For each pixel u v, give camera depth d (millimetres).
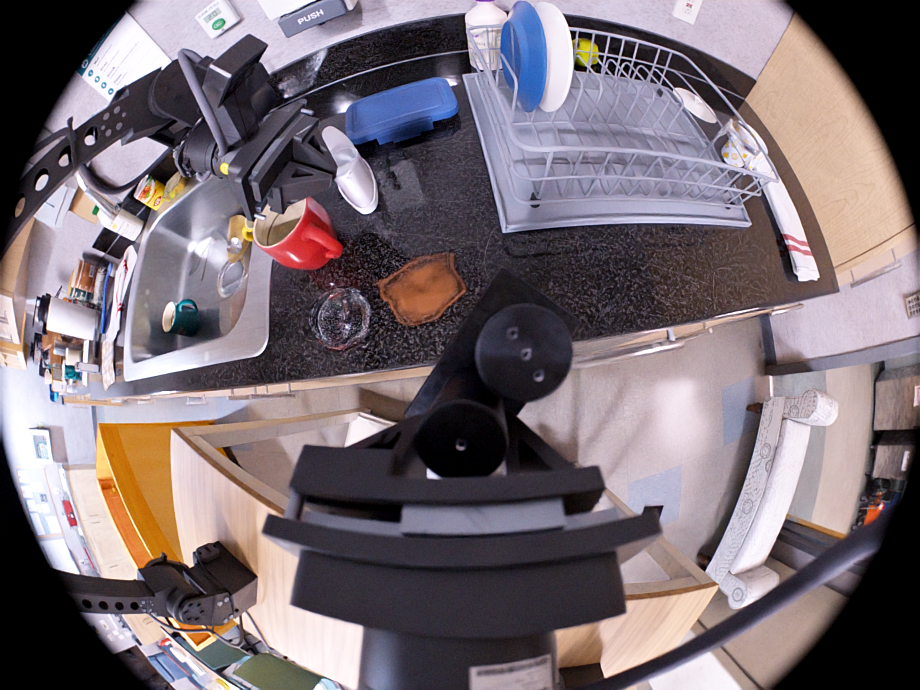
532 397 96
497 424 98
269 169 175
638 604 224
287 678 481
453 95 361
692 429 1085
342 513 77
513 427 116
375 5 277
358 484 71
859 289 308
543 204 344
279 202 218
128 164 325
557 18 176
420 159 376
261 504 292
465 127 379
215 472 305
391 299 347
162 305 544
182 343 600
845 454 725
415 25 338
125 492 467
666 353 1154
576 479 67
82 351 494
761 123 337
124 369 406
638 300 318
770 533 573
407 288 347
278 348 355
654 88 366
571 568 51
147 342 481
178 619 100
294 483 71
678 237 323
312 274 365
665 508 1040
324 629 255
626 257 327
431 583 52
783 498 594
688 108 354
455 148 373
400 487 71
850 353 393
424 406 163
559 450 1150
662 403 1125
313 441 1256
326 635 253
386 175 377
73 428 1073
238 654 576
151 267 494
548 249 338
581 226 338
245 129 156
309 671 611
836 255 251
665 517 1032
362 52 382
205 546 251
